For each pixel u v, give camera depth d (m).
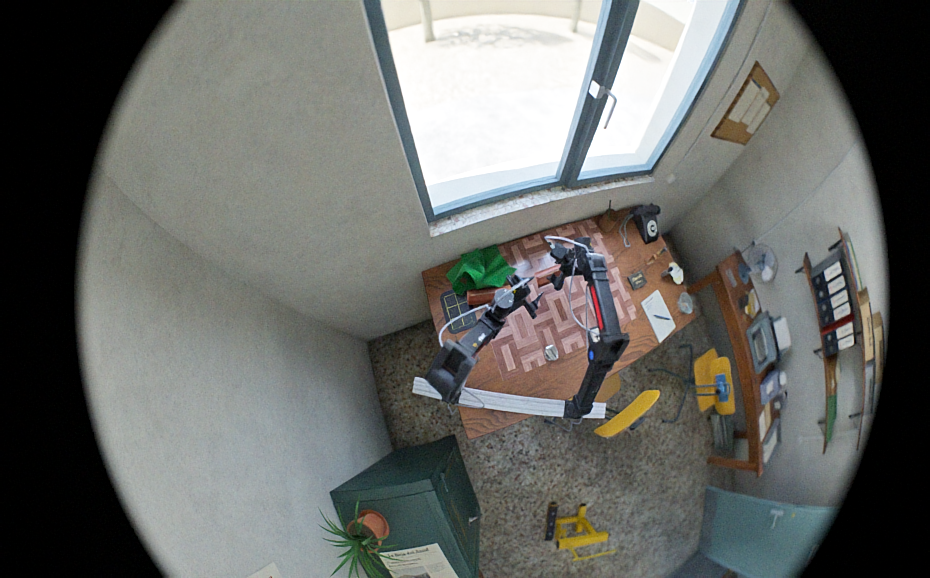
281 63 0.201
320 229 0.626
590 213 1.166
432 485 0.724
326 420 0.918
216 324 0.434
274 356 0.709
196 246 0.353
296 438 0.668
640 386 1.603
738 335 1.036
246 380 0.517
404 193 0.660
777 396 0.757
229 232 0.418
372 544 0.500
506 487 1.417
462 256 1.092
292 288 0.798
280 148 0.349
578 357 0.968
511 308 0.762
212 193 0.296
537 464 1.466
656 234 1.112
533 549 1.233
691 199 1.429
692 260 1.803
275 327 0.762
